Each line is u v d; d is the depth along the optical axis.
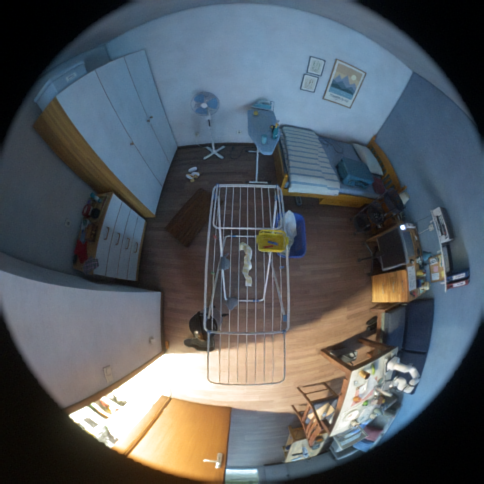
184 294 1.708
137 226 1.768
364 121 1.661
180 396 1.132
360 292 1.687
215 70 1.245
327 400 0.802
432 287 0.833
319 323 1.573
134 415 0.565
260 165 2.413
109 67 0.448
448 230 0.594
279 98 1.661
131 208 1.773
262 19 0.516
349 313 1.590
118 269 1.346
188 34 0.661
